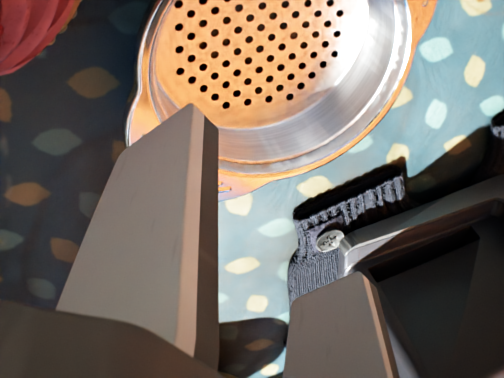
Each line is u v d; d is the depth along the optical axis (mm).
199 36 188
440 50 229
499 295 249
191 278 67
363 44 208
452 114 257
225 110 210
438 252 288
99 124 200
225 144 204
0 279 232
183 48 189
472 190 279
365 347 113
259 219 260
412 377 229
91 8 170
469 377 222
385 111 200
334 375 113
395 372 109
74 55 178
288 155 207
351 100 209
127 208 88
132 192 91
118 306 70
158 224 77
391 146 258
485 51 237
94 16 172
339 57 211
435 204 275
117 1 171
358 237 264
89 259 85
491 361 226
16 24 109
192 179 82
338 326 121
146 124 171
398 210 277
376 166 263
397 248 275
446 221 274
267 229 267
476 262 264
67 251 235
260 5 189
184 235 71
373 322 116
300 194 258
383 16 190
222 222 254
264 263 283
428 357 231
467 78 245
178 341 58
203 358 60
